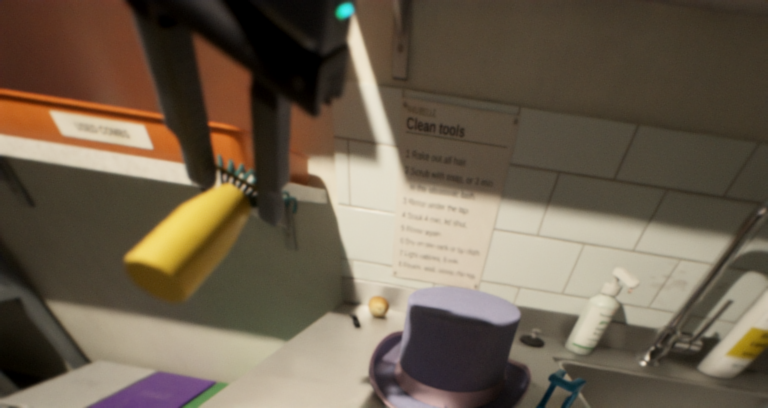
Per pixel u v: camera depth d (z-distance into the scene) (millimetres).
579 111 423
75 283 727
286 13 101
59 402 689
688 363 616
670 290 554
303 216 561
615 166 451
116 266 682
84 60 457
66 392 721
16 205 620
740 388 535
